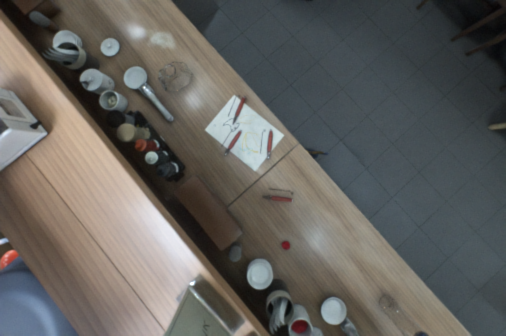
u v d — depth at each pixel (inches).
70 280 17.02
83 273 17.07
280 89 67.73
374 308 30.39
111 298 16.91
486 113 67.14
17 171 17.74
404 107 67.29
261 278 29.32
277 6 70.10
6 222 17.40
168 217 18.04
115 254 17.19
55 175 17.71
